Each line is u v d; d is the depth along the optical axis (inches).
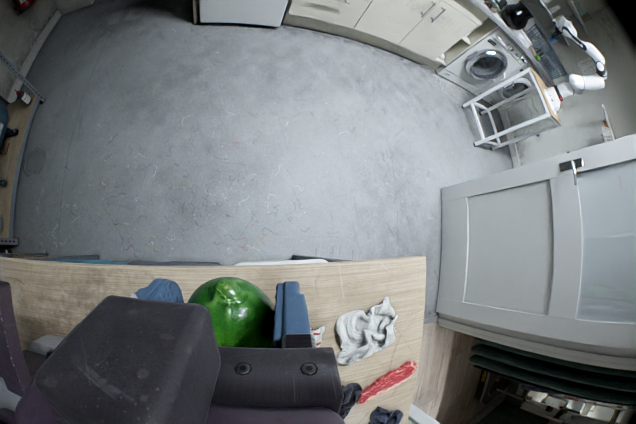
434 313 57.16
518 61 43.04
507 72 51.20
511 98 54.36
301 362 2.40
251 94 49.62
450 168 62.48
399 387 15.53
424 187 58.88
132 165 42.69
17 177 32.11
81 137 39.70
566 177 23.37
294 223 49.67
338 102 54.61
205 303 4.49
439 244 58.86
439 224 59.34
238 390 2.02
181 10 46.75
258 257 47.49
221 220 46.35
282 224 49.08
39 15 24.71
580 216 20.46
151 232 42.94
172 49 45.80
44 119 36.56
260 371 2.28
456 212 54.22
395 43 54.99
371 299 15.32
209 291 4.67
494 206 42.68
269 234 48.33
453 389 58.74
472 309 44.95
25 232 34.50
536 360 32.13
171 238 43.82
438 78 66.51
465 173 64.37
